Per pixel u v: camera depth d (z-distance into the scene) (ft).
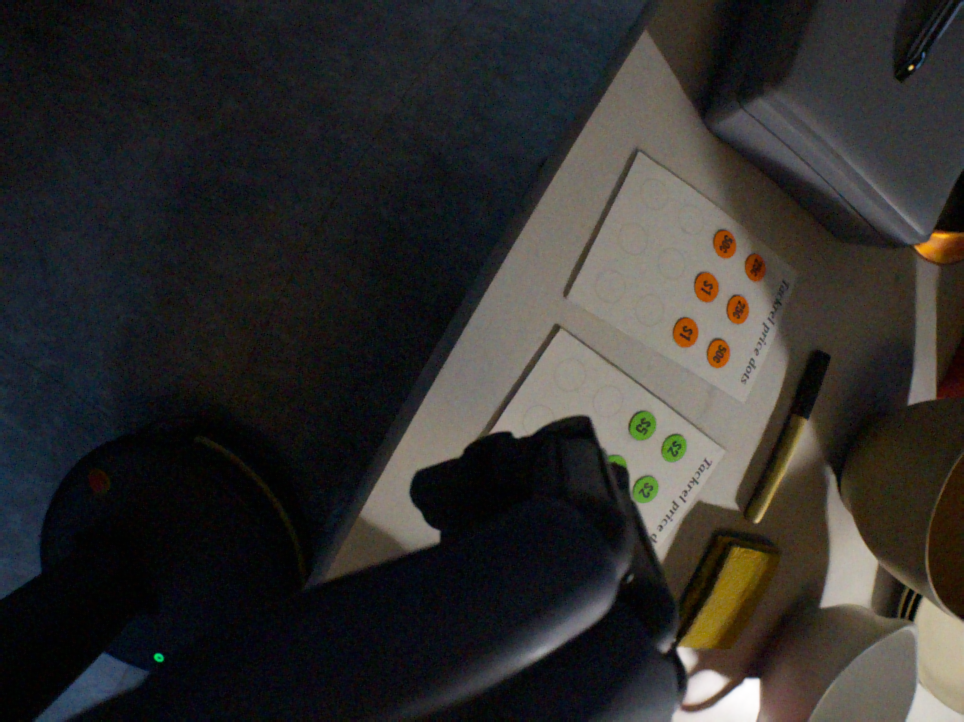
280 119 2.999
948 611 0.799
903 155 0.740
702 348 1.003
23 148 2.710
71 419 2.995
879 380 1.116
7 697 1.602
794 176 0.891
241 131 2.965
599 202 0.938
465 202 3.264
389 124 3.120
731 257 0.988
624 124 0.925
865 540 0.968
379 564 0.190
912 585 0.849
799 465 1.096
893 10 0.699
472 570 0.178
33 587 1.863
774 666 1.082
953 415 0.824
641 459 1.013
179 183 2.939
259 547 2.482
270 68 2.928
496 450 0.363
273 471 2.964
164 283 3.014
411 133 3.151
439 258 3.287
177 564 2.419
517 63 3.182
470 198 3.265
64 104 2.713
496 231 3.318
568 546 0.189
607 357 0.978
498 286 0.930
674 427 1.015
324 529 3.399
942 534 1.030
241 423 3.221
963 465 1.035
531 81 3.214
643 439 1.005
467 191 3.256
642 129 0.931
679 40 0.917
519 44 3.163
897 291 1.093
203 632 2.491
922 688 1.327
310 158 3.072
